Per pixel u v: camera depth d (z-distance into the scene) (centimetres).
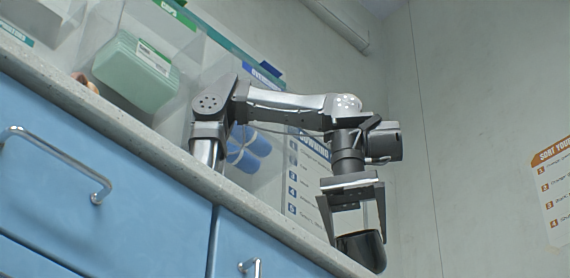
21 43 169.9
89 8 190.8
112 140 108.2
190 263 105.5
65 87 102.9
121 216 101.1
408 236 238.8
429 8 290.5
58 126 101.1
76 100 103.6
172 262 103.4
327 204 149.0
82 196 98.3
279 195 207.2
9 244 87.7
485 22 263.6
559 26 238.0
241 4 242.9
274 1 258.1
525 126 227.4
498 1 264.3
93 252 95.2
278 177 210.7
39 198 93.6
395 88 280.7
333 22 275.3
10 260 86.9
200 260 107.1
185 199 110.8
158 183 108.7
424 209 239.7
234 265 111.2
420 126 260.5
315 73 253.8
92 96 105.5
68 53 178.3
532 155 219.9
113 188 102.5
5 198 90.3
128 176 105.4
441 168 243.4
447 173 240.4
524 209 212.6
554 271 196.2
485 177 228.5
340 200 151.6
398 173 256.5
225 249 111.6
